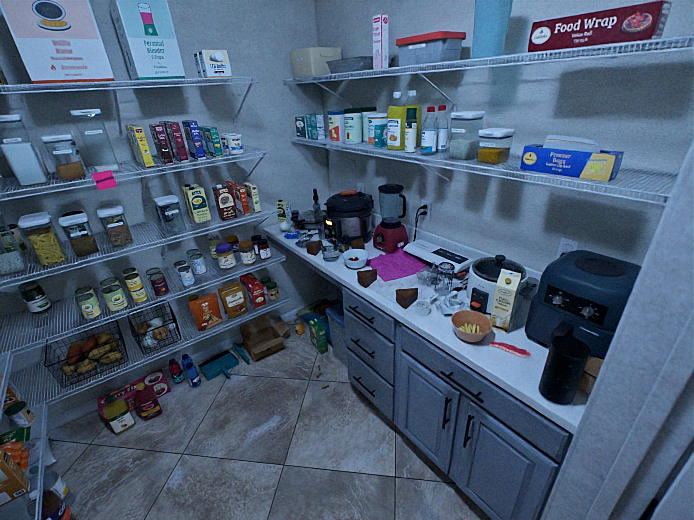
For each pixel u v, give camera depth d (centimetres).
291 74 229.8
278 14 212.1
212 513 166.5
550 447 109.0
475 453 141.5
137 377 237.0
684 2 98.1
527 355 123.9
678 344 55.6
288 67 227.0
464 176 174.8
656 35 88.2
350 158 245.6
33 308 177.6
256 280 233.9
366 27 195.1
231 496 173.1
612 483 72.6
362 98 216.1
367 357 188.7
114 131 182.8
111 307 178.0
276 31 214.8
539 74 133.2
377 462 184.7
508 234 165.5
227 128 216.9
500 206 164.1
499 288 130.2
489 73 148.3
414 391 162.0
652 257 56.3
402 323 155.6
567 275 114.0
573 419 101.1
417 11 166.3
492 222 170.3
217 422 212.6
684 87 103.4
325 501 168.7
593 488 77.9
